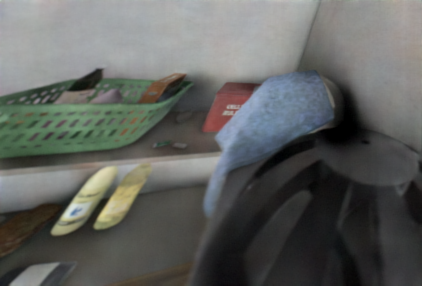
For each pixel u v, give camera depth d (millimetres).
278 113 319
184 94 896
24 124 494
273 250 143
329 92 405
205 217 658
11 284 423
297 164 143
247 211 118
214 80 971
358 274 132
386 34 430
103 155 529
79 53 800
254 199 124
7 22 747
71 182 666
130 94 780
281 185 128
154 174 757
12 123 486
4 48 719
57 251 510
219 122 743
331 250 95
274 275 89
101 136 551
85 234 557
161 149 588
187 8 1049
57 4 830
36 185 634
